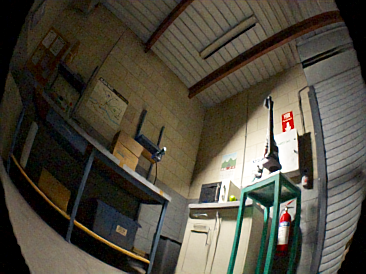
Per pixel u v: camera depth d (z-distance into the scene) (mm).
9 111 863
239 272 1280
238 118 3064
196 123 3707
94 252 1584
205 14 2403
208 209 1940
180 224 2993
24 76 1427
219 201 1973
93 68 2376
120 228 1741
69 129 1402
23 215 606
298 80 2241
